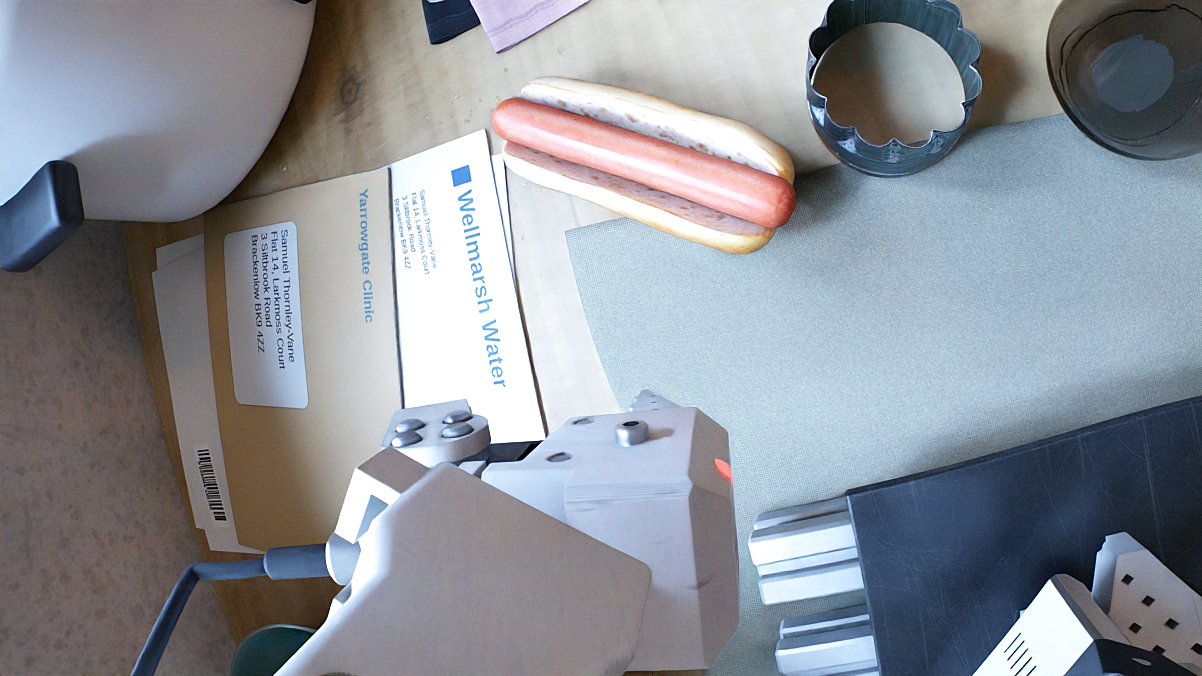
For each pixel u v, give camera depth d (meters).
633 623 0.062
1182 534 0.169
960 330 0.226
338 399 0.329
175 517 0.423
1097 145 0.198
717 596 0.094
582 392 0.285
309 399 0.337
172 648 0.383
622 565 0.072
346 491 0.335
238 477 0.369
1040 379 0.216
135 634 0.362
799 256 0.244
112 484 0.381
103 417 0.388
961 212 0.221
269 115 0.293
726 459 0.109
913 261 0.230
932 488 0.200
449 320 0.302
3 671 0.295
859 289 0.238
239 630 0.400
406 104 0.303
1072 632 0.133
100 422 0.385
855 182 0.234
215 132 0.271
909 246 0.230
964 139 0.217
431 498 0.067
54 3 0.179
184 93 0.241
